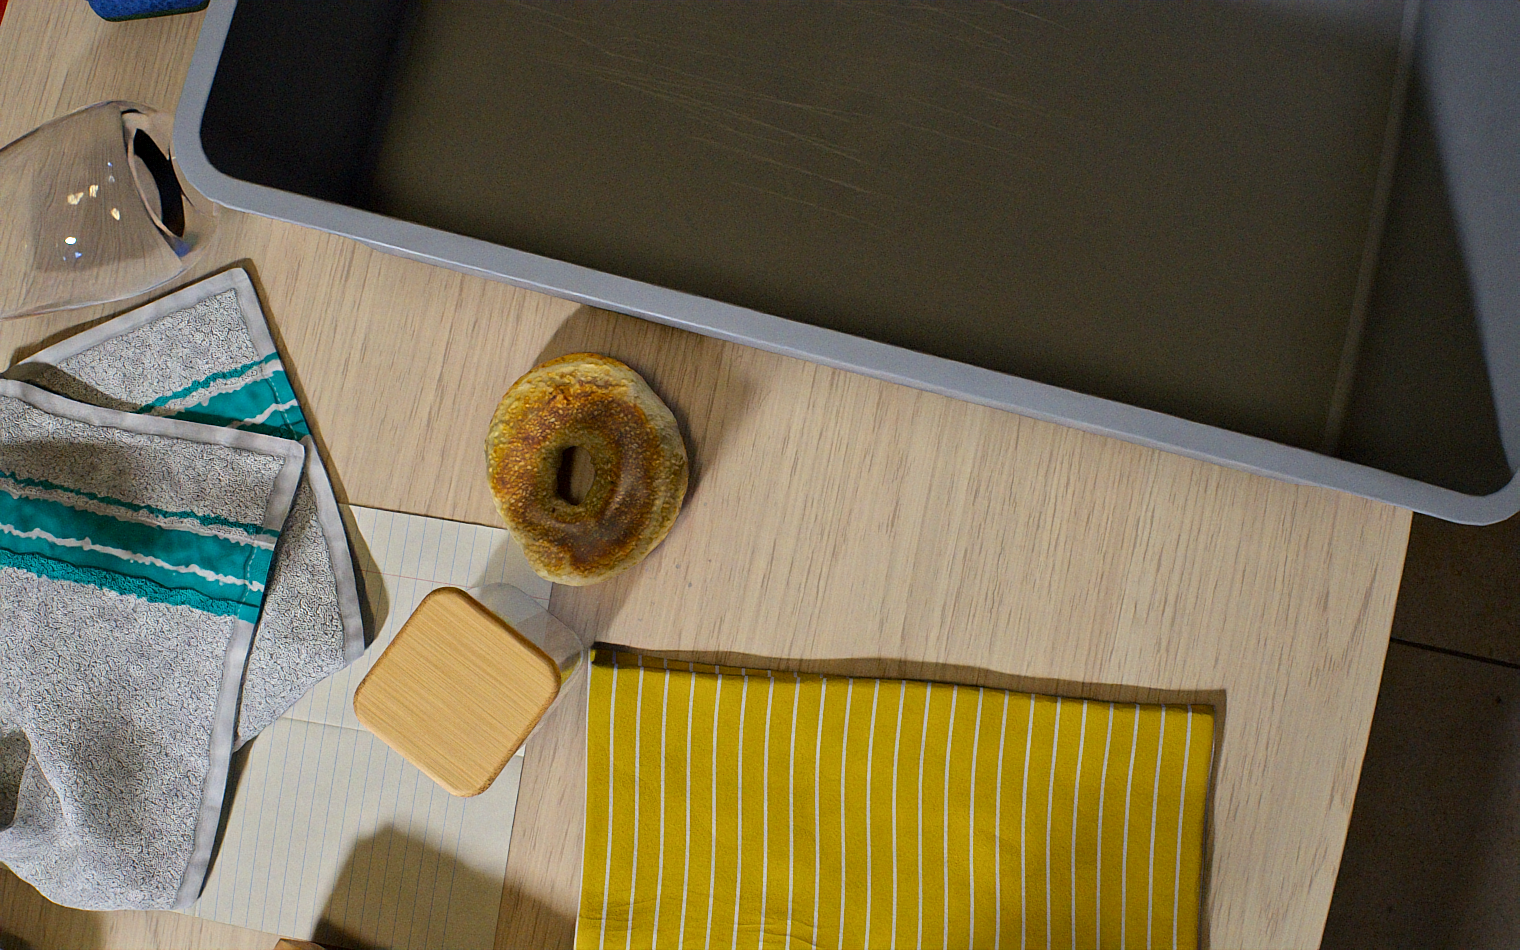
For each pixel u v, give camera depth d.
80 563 0.544
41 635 0.537
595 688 0.576
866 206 0.586
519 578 0.584
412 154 0.588
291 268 0.591
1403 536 0.583
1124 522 0.584
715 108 0.588
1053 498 0.584
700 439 0.586
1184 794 0.573
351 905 0.579
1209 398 0.581
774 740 0.575
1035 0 0.589
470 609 0.485
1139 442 0.563
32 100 0.595
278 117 0.497
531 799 0.581
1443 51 0.552
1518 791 1.307
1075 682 0.581
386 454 0.587
